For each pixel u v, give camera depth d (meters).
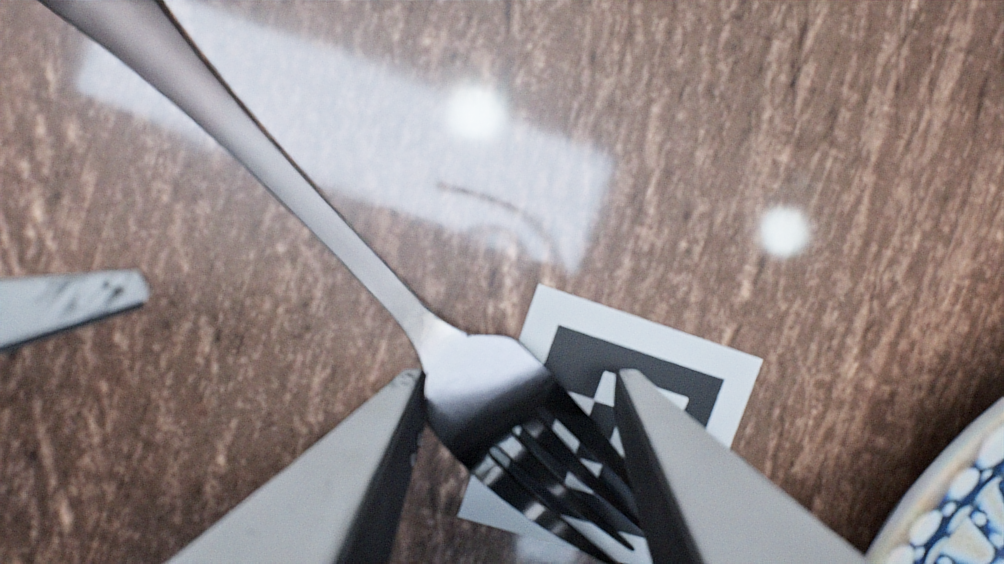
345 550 0.077
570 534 0.141
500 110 0.140
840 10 0.145
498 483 0.130
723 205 0.147
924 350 0.157
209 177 0.135
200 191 0.135
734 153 0.146
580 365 0.148
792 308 0.152
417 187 0.140
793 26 0.145
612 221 0.145
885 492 0.160
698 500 0.085
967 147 0.152
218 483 0.142
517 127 0.141
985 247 0.156
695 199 0.147
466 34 0.137
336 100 0.136
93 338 0.136
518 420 0.129
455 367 0.130
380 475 0.095
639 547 0.154
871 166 0.150
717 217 0.148
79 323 0.080
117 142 0.132
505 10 0.138
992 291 0.157
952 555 0.157
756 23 0.144
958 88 0.150
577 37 0.140
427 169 0.139
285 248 0.138
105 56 0.130
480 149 0.140
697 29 0.142
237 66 0.133
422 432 0.133
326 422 0.143
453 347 0.130
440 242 0.141
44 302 0.076
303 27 0.134
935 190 0.153
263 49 0.133
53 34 0.129
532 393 0.129
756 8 0.143
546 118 0.141
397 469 0.107
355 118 0.137
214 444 0.141
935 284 0.155
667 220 0.146
